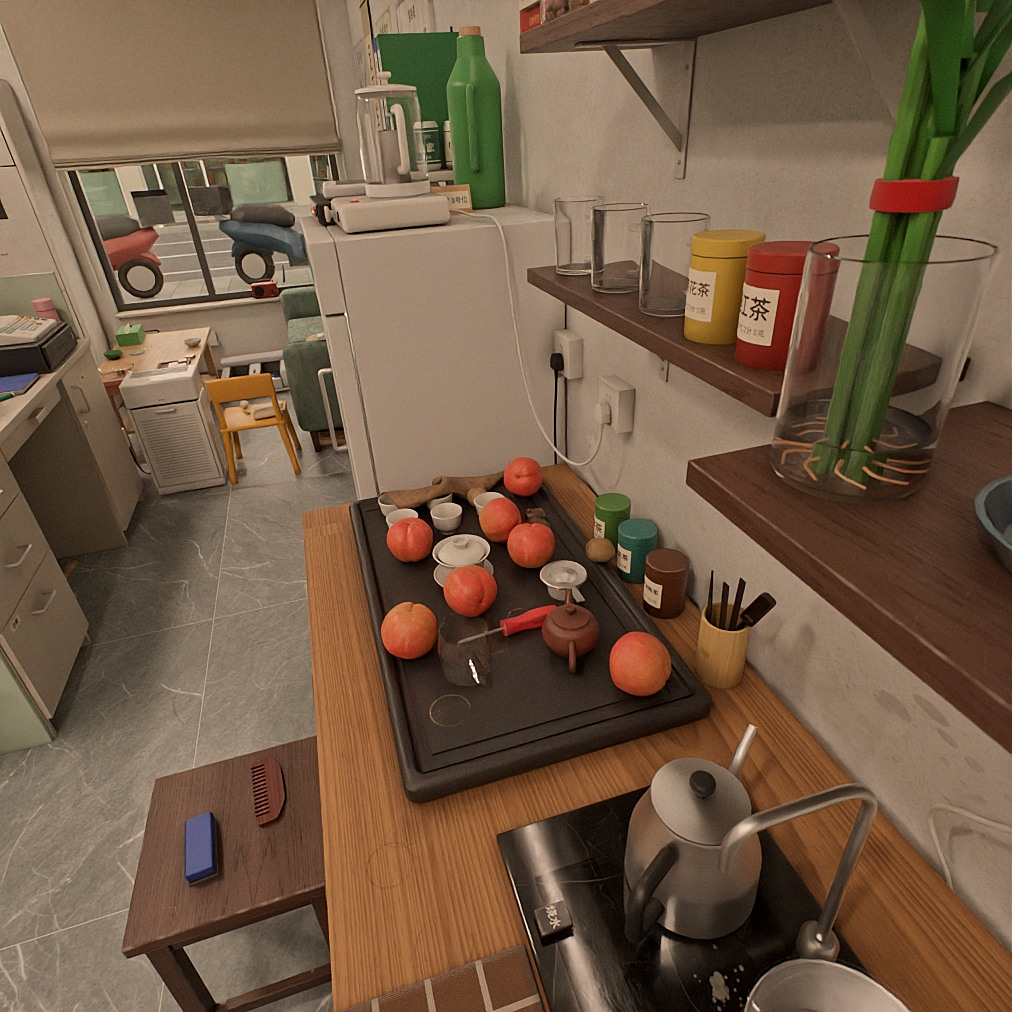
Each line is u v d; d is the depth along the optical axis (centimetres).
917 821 73.2
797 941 61.4
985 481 44.1
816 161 68.5
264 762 117.4
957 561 36.7
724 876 58.6
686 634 100.9
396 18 245.1
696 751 82.3
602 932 63.6
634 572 111.2
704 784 59.5
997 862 64.3
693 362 62.2
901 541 38.6
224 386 288.7
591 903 66.0
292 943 132.9
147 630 221.2
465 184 148.2
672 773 63.4
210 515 287.4
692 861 58.6
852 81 62.6
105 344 409.9
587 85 113.7
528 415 152.1
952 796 67.9
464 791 79.2
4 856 153.2
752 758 81.0
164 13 349.2
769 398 52.5
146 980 128.7
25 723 176.2
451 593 99.5
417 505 127.4
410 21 225.8
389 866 71.6
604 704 86.6
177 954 100.0
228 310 429.8
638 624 99.6
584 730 81.9
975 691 29.3
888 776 76.1
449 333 137.1
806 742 82.7
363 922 66.8
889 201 36.4
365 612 109.9
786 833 72.5
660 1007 58.1
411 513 125.4
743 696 89.6
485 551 109.5
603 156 113.1
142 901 98.1
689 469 49.3
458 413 146.6
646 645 84.2
